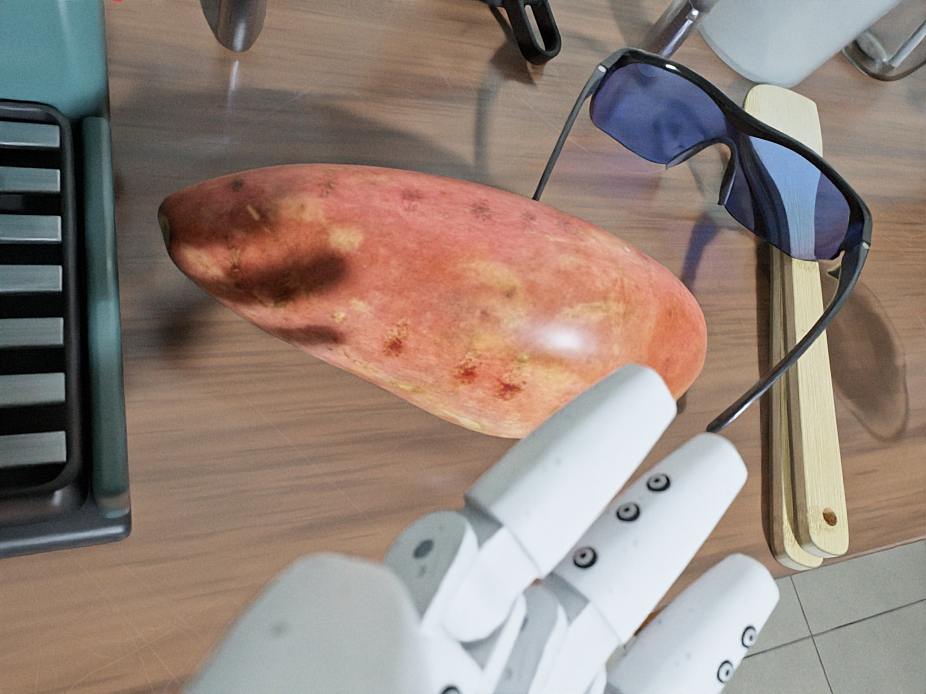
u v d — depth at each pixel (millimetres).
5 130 198
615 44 418
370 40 344
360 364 224
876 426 370
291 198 208
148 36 297
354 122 320
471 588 81
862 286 414
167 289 256
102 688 202
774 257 388
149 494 227
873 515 343
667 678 100
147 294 253
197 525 228
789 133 429
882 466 359
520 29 372
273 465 245
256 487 240
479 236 212
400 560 85
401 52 349
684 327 244
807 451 320
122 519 203
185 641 214
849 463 351
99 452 180
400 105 335
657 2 453
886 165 479
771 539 312
